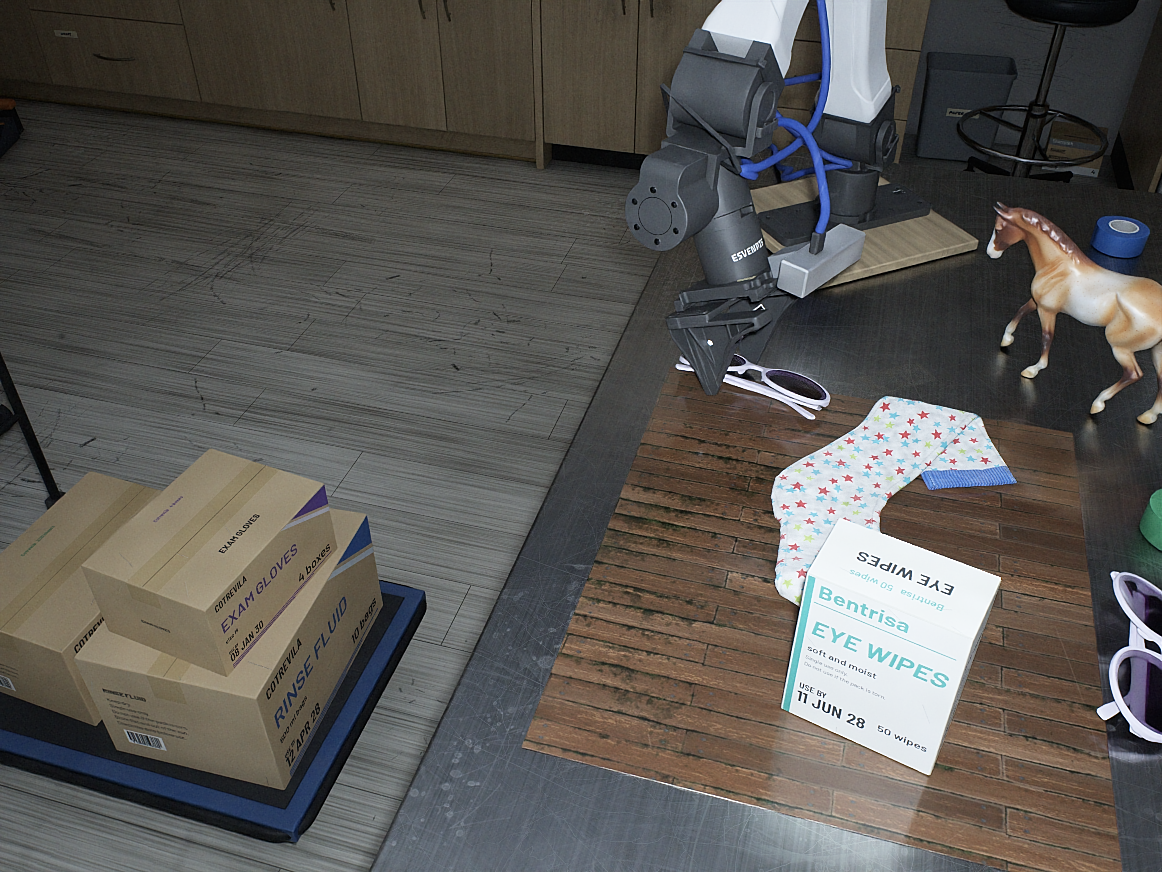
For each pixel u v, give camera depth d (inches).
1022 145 120.28
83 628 58.96
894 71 115.60
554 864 24.18
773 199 49.19
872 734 26.10
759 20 32.21
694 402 37.75
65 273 115.06
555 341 104.33
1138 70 130.75
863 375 39.08
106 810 64.49
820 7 35.79
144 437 92.79
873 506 32.82
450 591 78.43
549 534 32.59
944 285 44.07
